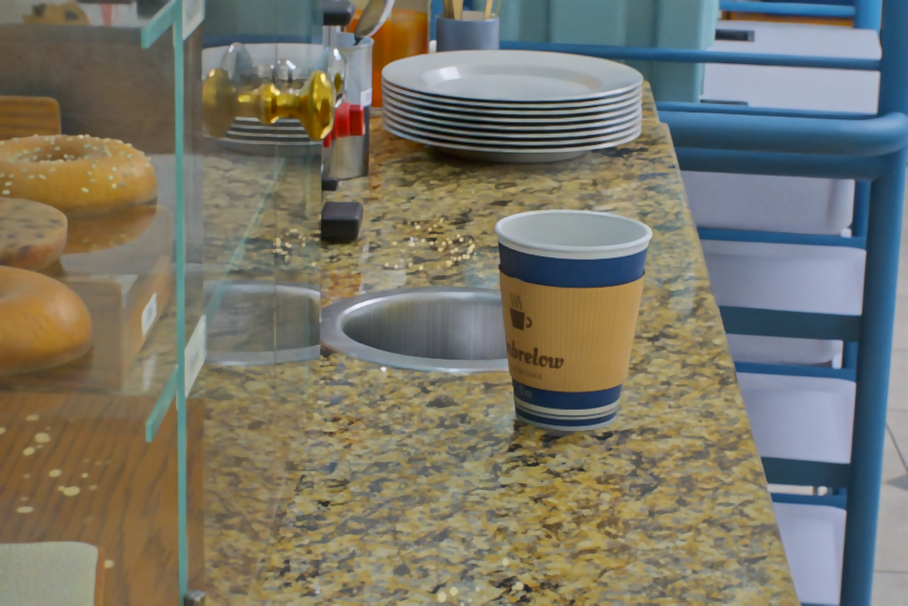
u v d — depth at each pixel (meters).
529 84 2.044
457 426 1.287
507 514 1.157
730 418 1.314
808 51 3.081
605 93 1.930
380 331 1.532
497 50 2.177
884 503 3.787
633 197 1.851
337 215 1.674
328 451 1.241
